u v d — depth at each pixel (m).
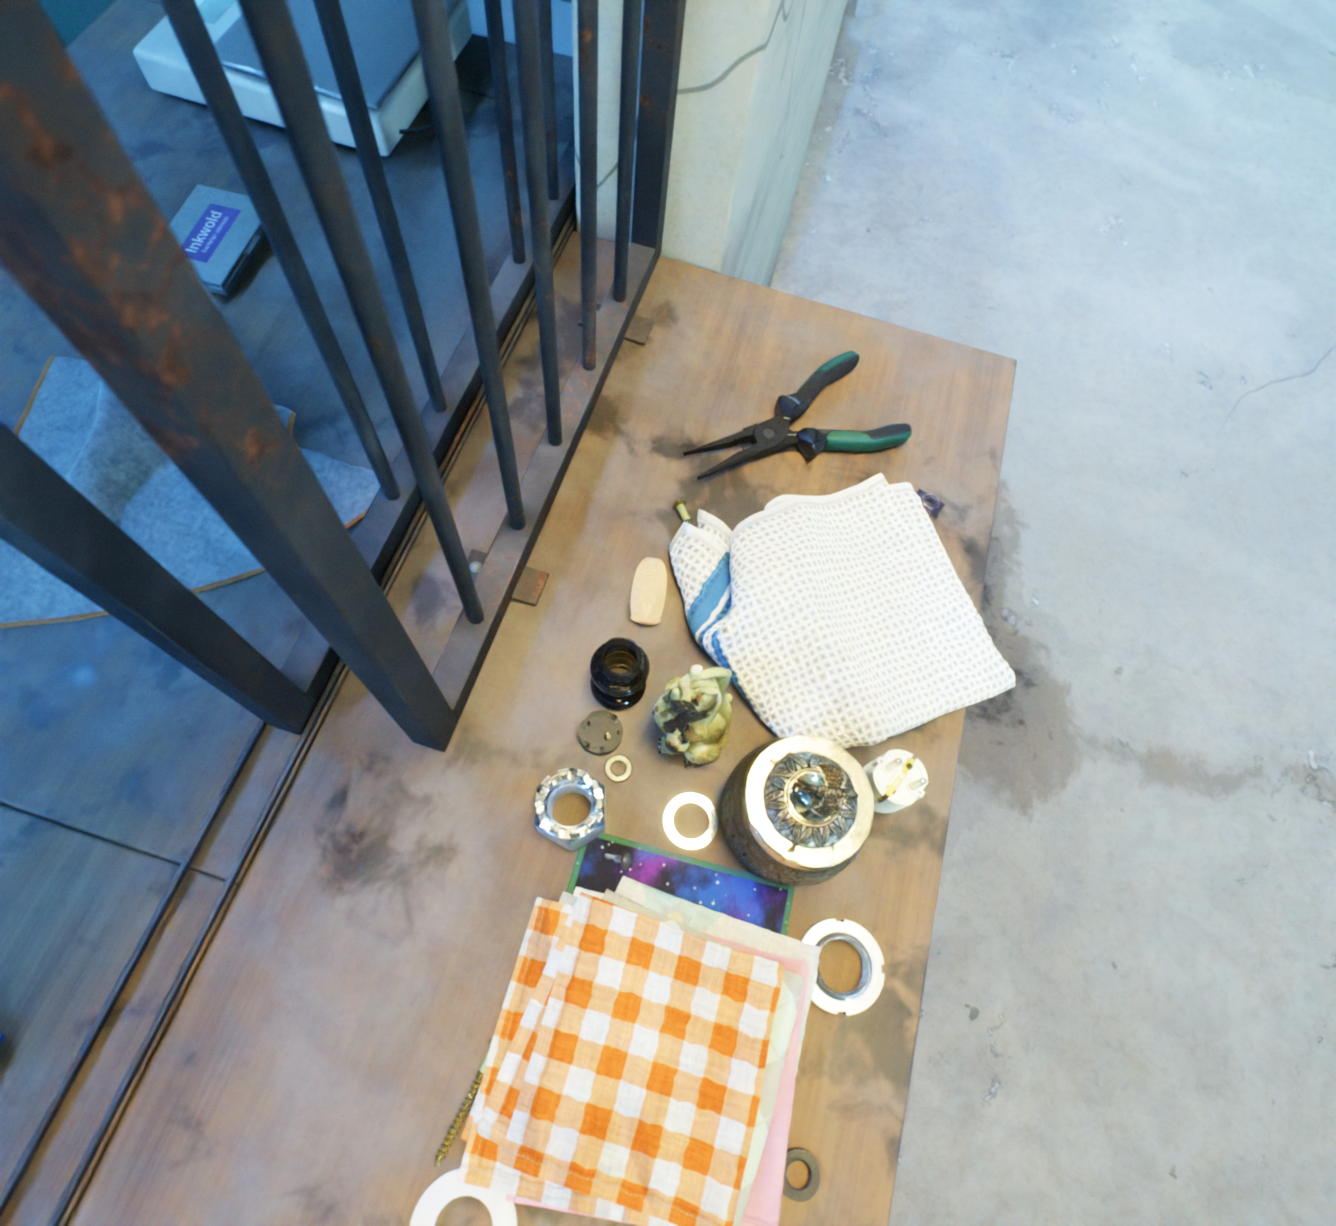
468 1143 0.449
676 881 0.518
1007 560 1.796
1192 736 1.657
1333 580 1.845
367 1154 0.449
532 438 0.654
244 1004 0.474
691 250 0.739
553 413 0.584
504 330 0.681
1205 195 2.374
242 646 0.434
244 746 0.535
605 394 0.679
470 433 0.652
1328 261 2.297
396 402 0.331
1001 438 0.693
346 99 0.395
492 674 0.569
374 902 0.502
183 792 0.520
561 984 0.476
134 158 0.747
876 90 2.454
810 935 0.507
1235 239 2.304
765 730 0.568
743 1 0.542
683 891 0.515
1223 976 1.466
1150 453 1.955
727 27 0.560
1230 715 1.683
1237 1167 1.342
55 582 0.569
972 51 2.576
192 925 0.489
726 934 0.499
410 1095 0.462
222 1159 0.443
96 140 0.150
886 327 0.735
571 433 0.628
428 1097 0.462
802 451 0.663
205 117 0.777
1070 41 2.643
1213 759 1.639
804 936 0.507
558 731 0.556
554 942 0.490
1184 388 2.052
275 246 0.377
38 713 0.533
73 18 1.287
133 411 0.208
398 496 0.590
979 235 2.225
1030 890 1.502
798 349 0.716
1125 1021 1.422
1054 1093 1.366
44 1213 0.427
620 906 0.494
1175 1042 1.414
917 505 0.645
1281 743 1.666
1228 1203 1.320
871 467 0.670
